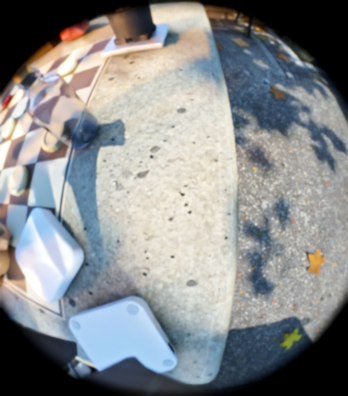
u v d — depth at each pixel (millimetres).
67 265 113
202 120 141
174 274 120
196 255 121
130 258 126
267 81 981
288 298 708
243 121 932
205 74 153
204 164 133
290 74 982
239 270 784
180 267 121
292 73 991
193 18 193
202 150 136
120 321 100
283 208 811
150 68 164
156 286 120
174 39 176
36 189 151
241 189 859
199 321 111
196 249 122
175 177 134
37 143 165
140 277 123
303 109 905
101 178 142
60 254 115
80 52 204
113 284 124
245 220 828
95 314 101
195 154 136
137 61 171
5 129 180
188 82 152
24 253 119
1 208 157
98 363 88
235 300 754
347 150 802
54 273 113
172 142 140
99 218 135
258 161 876
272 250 779
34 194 150
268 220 811
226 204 127
